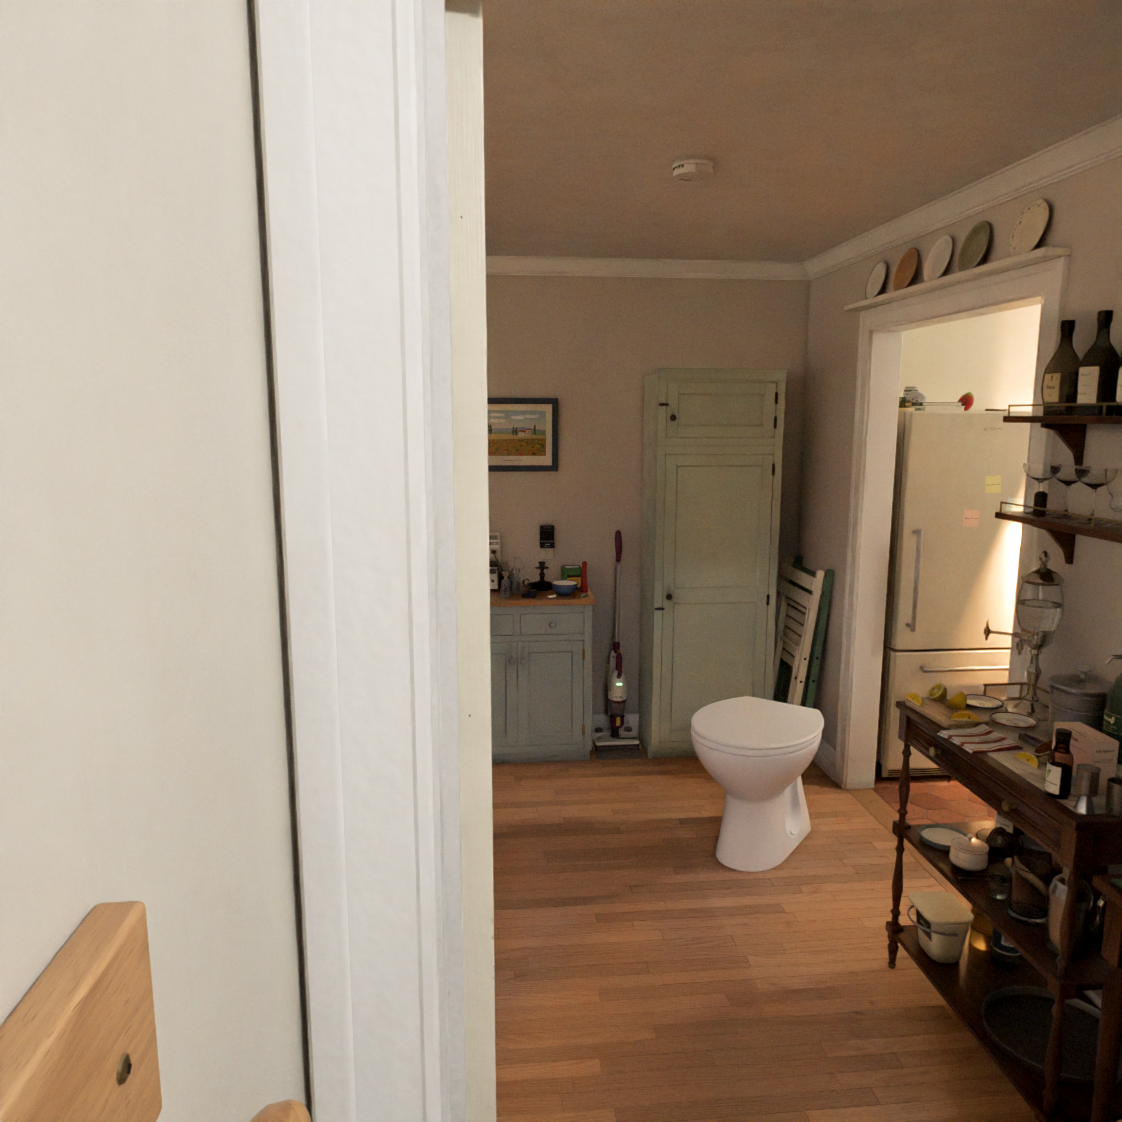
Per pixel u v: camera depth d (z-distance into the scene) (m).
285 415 0.539
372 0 0.512
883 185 2.856
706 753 3.198
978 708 2.531
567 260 4.185
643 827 3.654
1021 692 2.631
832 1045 2.392
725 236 3.678
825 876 3.269
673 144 2.429
